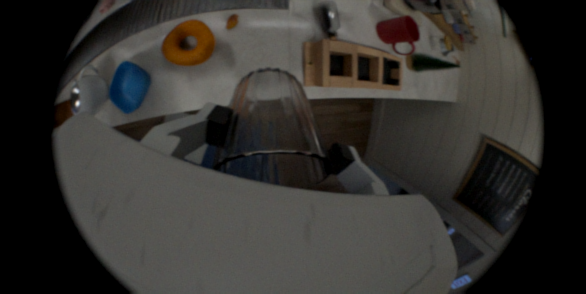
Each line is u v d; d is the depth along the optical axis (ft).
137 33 0.412
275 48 0.828
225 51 0.738
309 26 0.826
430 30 1.181
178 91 0.723
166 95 0.698
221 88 0.820
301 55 0.897
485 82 1.260
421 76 1.378
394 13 0.944
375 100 4.966
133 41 0.424
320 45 0.798
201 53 0.604
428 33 1.186
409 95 1.398
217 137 0.213
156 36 0.506
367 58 1.012
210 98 0.818
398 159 4.298
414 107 3.501
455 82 1.912
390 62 1.061
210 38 0.591
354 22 0.895
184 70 0.690
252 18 0.697
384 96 1.263
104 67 0.348
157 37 0.513
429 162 3.138
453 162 2.377
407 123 3.838
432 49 1.308
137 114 0.641
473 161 1.787
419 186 3.425
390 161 4.654
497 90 0.977
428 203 0.207
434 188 2.881
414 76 1.328
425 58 1.000
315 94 1.037
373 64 1.002
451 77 1.764
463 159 2.085
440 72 1.540
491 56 0.823
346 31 0.911
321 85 0.892
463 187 1.927
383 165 4.997
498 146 1.073
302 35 0.841
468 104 1.867
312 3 0.751
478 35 0.891
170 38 0.480
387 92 1.259
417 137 3.531
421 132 3.380
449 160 2.502
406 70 1.251
